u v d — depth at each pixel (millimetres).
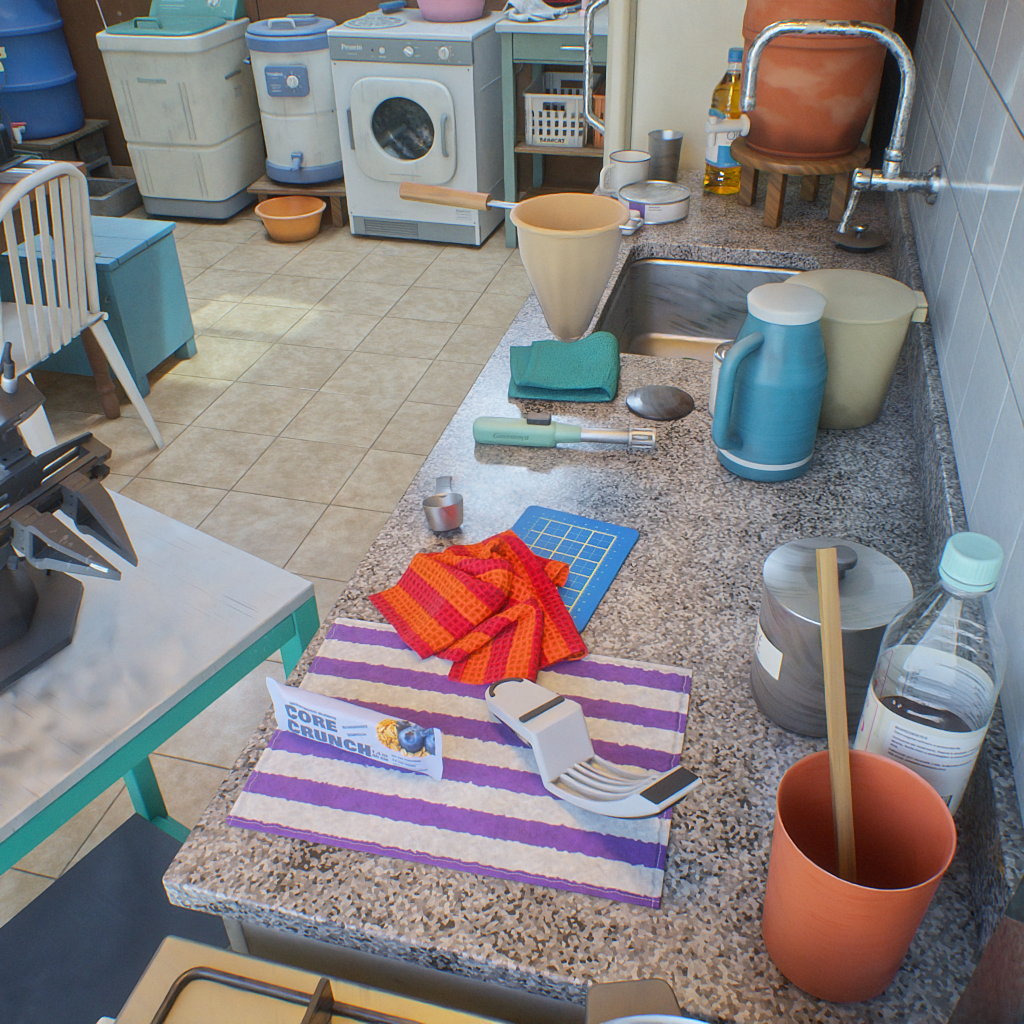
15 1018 1224
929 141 1560
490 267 4089
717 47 2074
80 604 1005
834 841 649
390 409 3122
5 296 3105
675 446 1230
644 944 690
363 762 824
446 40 3802
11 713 883
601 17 3824
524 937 696
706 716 863
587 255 865
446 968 702
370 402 3162
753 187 1949
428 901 721
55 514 1137
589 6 2127
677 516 1108
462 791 798
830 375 1209
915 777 638
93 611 996
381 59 3914
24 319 2389
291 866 747
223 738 2015
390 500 2706
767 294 1081
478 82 3919
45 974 1270
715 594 997
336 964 756
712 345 1875
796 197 2009
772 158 1804
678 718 858
